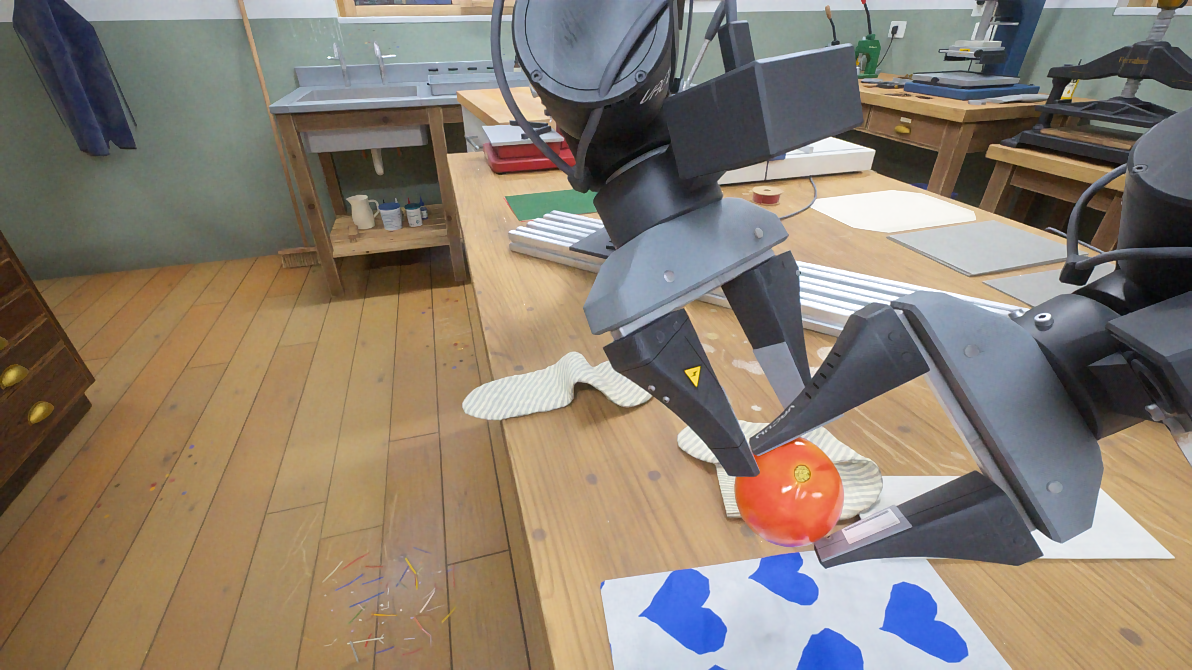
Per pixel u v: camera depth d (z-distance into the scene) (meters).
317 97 2.563
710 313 0.621
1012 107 2.081
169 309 2.491
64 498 1.516
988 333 0.229
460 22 2.727
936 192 2.245
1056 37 2.300
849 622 0.305
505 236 0.843
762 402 0.479
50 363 1.670
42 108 2.443
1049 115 2.007
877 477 0.382
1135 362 0.177
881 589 0.322
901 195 1.002
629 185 0.248
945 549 0.249
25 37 2.294
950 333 0.232
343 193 2.985
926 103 2.182
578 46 0.188
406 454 1.652
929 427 0.448
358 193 3.007
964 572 0.333
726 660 0.288
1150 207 0.188
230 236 2.935
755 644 0.294
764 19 3.145
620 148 0.247
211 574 1.304
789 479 0.264
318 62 2.646
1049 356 0.224
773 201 0.959
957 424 0.250
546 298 0.659
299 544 1.375
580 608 0.316
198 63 2.517
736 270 0.285
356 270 2.847
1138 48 1.702
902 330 0.240
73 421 1.777
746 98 0.179
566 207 0.960
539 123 1.253
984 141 2.185
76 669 1.117
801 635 0.299
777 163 1.062
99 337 2.280
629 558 0.344
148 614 1.218
